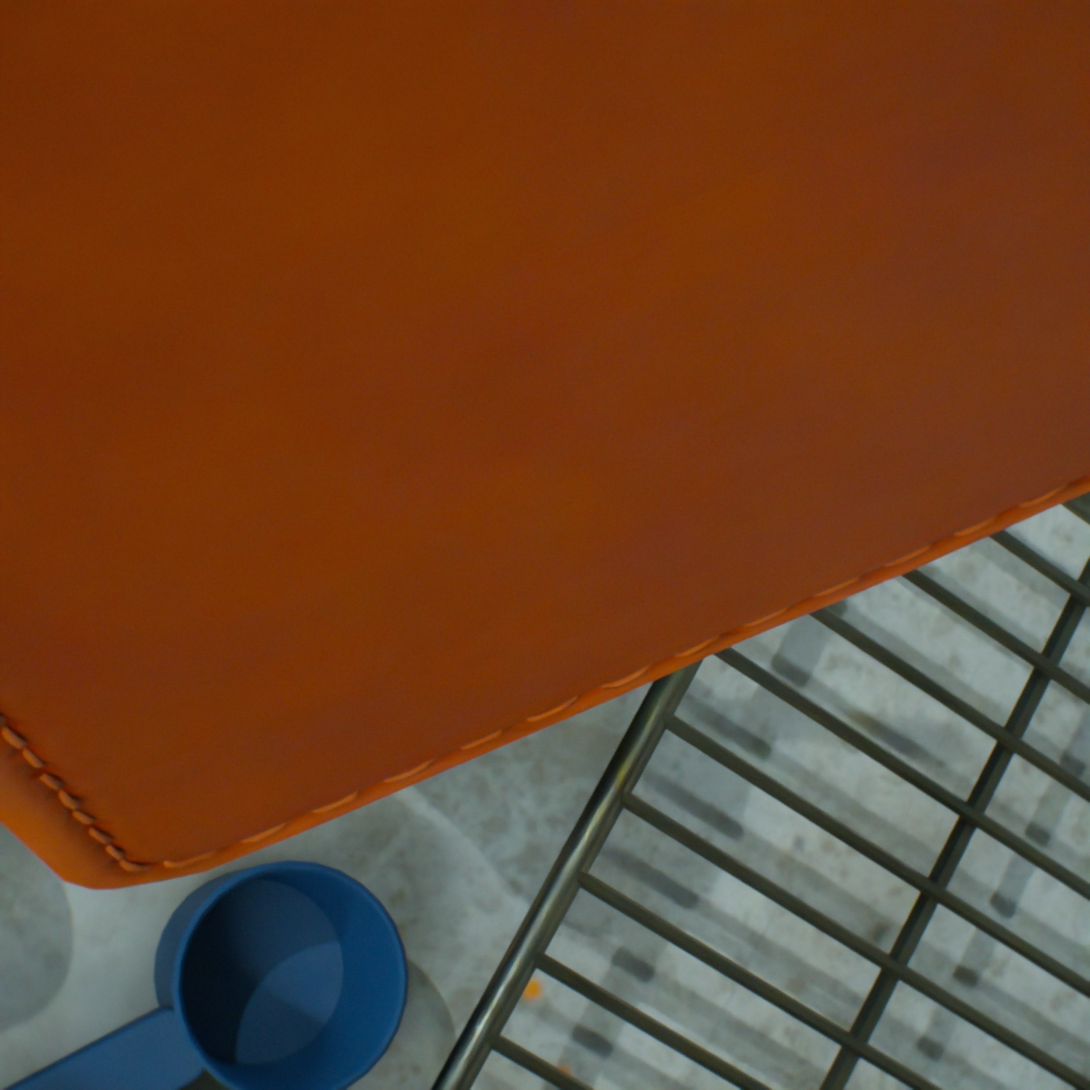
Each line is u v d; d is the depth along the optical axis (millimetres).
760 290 96
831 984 476
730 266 93
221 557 98
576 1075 458
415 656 118
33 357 78
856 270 98
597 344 95
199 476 90
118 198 71
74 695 104
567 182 82
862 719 482
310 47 69
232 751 119
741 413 107
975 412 120
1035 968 491
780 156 87
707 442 109
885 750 443
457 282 85
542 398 97
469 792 455
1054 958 493
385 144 75
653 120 80
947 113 89
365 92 72
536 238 85
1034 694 457
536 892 458
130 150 69
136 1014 432
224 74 68
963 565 491
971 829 451
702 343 99
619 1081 461
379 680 119
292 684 114
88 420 83
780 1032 472
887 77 85
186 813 125
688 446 108
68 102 66
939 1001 444
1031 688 457
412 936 450
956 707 448
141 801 121
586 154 81
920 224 97
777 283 96
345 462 95
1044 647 460
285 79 69
